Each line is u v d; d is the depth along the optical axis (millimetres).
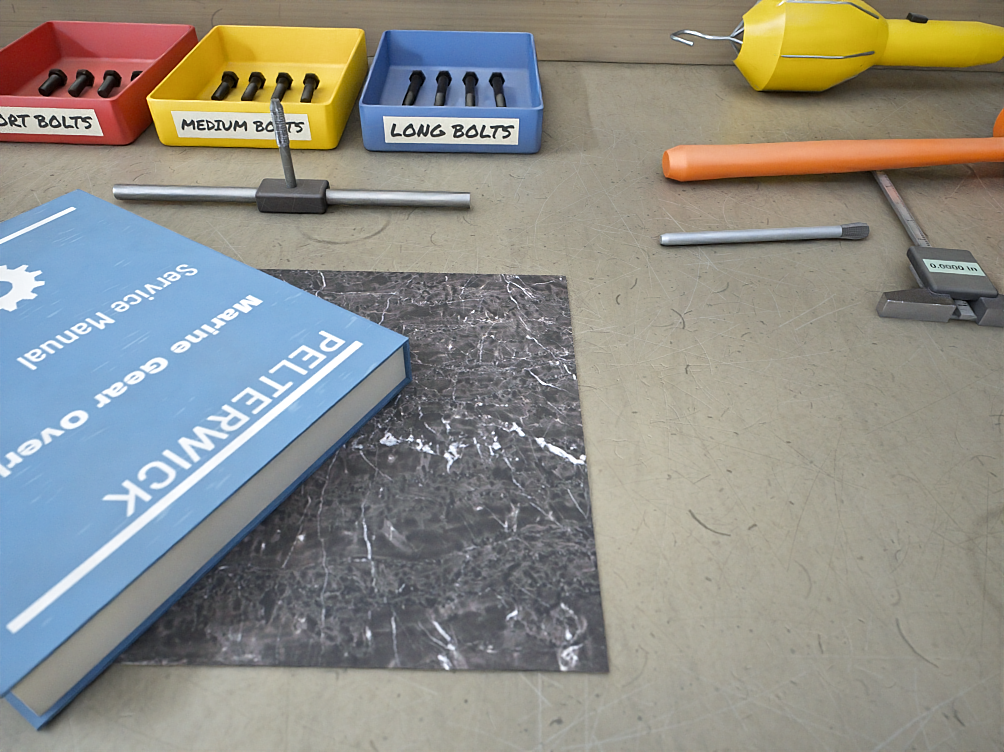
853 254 485
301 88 674
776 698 261
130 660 265
